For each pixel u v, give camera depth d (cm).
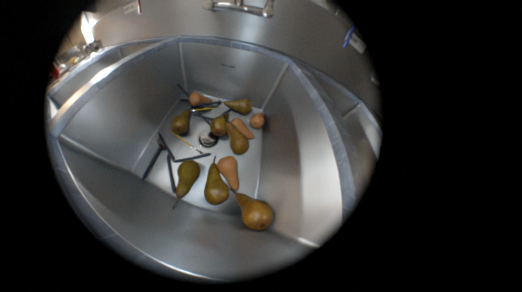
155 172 30.0
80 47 24.6
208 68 43.4
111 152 20.3
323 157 10.7
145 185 23.6
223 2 22.2
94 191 6.2
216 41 33.1
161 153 34.7
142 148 33.9
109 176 13.3
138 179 25.6
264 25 27.2
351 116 27.7
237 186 27.1
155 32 38.8
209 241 7.9
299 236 6.8
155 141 37.5
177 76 45.5
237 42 32.6
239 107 45.6
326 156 10.2
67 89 21.6
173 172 30.9
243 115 49.1
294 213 10.8
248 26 29.5
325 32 18.5
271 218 13.8
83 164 9.0
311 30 21.0
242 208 18.8
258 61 34.3
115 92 19.0
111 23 33.9
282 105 30.9
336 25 14.2
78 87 27.5
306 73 21.5
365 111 19.4
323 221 5.3
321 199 7.7
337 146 8.7
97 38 43.0
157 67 31.0
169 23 34.5
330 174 8.2
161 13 30.7
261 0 20.5
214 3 22.8
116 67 17.0
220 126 34.4
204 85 51.7
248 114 49.7
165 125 42.6
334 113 11.6
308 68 28.0
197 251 5.4
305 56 29.1
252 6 20.9
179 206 19.4
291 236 8.0
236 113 49.6
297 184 14.0
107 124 18.4
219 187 23.8
